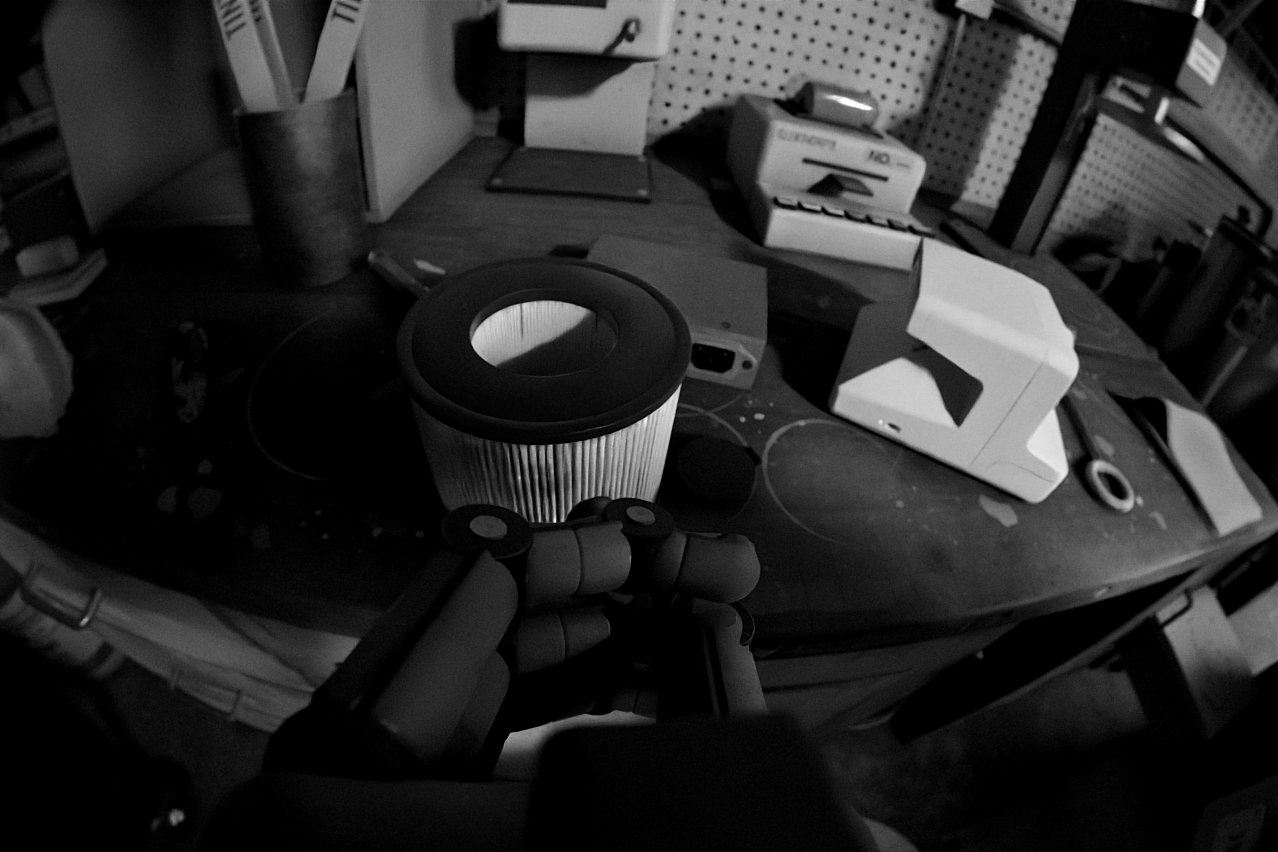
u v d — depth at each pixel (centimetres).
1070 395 35.8
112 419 17.9
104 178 31.0
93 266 26.2
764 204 44.1
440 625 5.2
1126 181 68.7
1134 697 94.1
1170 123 59.6
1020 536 23.4
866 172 47.4
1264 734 47.5
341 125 25.8
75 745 41.1
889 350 26.9
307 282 29.7
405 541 18.3
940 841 70.6
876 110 63.1
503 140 60.8
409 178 42.3
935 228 62.0
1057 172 51.7
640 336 17.7
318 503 18.5
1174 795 62.8
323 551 16.9
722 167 63.3
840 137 45.4
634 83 52.7
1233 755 52.5
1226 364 43.5
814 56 57.9
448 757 5.2
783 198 43.2
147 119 35.2
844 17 54.1
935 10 52.6
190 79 40.4
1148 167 66.3
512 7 35.1
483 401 14.1
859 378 26.5
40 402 13.3
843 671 25.7
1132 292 81.8
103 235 32.0
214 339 24.4
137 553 13.7
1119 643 67.0
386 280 30.3
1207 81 28.5
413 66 37.2
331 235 29.0
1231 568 61.8
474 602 5.8
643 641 9.1
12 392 11.4
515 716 8.3
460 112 52.9
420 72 39.0
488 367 15.3
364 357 25.8
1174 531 25.1
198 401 19.4
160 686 61.8
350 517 18.4
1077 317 47.1
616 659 9.3
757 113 48.2
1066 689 97.8
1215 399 48.2
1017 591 20.7
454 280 18.6
